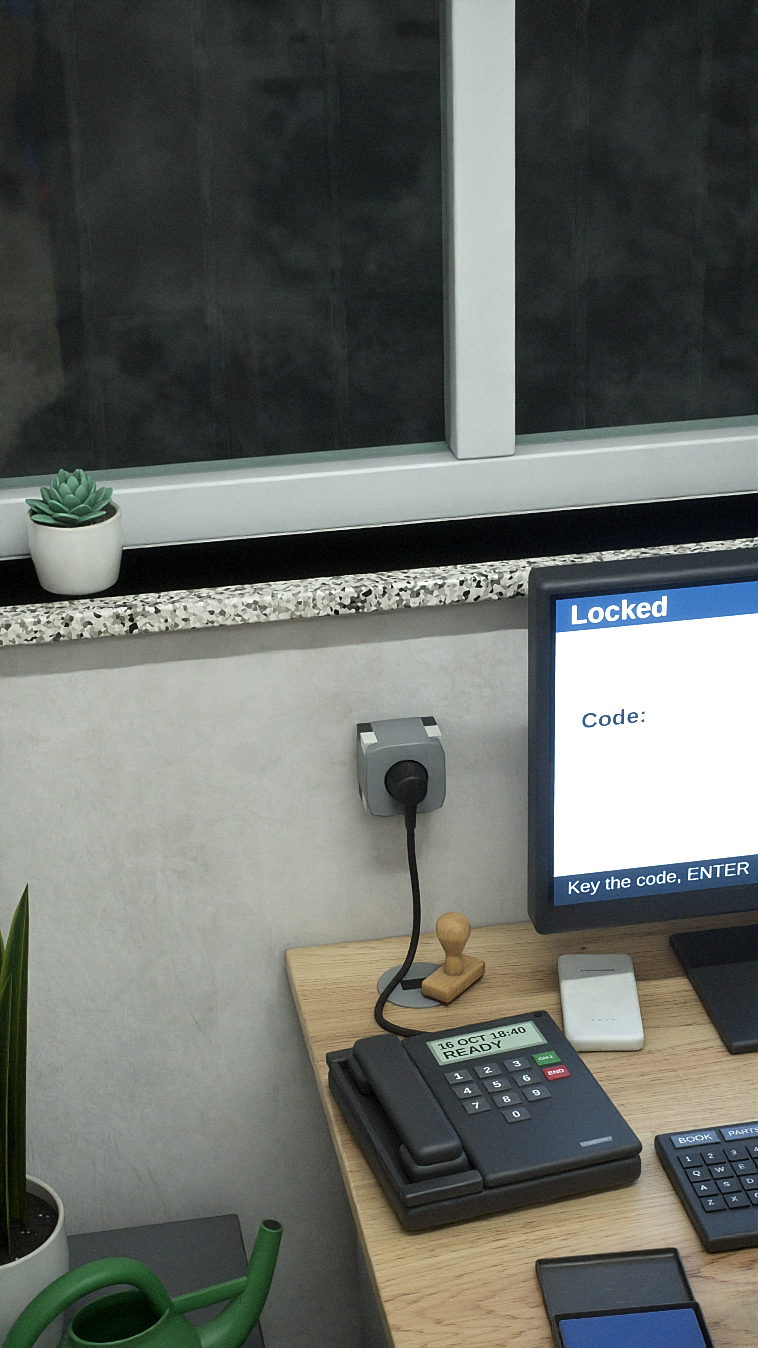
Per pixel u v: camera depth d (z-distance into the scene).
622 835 2.097
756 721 2.073
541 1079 2.011
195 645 2.142
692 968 2.215
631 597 2.002
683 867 2.122
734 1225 1.875
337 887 2.270
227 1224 2.364
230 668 2.157
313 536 2.222
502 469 2.242
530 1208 1.926
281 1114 2.366
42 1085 2.304
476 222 2.140
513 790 2.260
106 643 2.126
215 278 2.231
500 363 2.199
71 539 2.079
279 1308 2.465
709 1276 1.847
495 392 2.210
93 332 2.233
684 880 2.128
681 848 2.113
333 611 2.118
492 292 2.169
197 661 2.148
